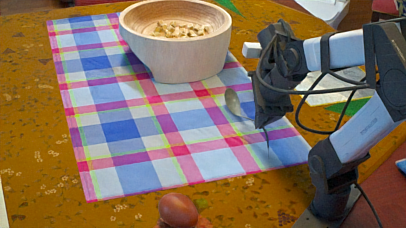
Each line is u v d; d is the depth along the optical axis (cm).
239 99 131.4
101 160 108.9
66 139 114.6
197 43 131.0
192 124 121.3
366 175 107.8
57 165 106.9
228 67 145.4
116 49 152.3
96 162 108.3
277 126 122.0
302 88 137.2
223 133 118.8
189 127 120.3
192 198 100.4
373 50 71.6
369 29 71.4
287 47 92.6
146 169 107.1
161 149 112.9
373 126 78.6
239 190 102.8
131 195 100.4
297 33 167.3
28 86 133.2
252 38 162.4
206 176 106.0
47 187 101.1
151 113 124.5
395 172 109.1
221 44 136.7
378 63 71.7
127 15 144.4
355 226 95.2
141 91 132.8
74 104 126.6
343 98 133.9
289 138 118.1
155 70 134.9
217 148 114.0
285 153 113.3
